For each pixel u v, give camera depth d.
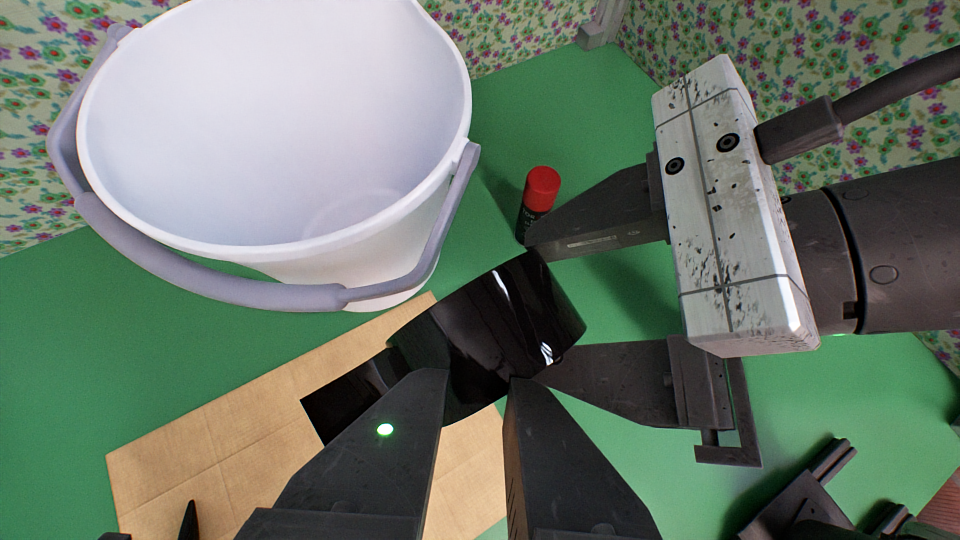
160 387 0.474
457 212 0.609
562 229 0.206
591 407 0.502
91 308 0.506
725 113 0.110
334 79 0.444
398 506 0.090
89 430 0.449
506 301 0.165
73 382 0.469
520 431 0.122
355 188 0.595
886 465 0.500
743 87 0.124
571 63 0.772
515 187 0.637
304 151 0.503
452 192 0.287
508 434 0.138
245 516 0.424
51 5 0.363
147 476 0.432
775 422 0.512
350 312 0.530
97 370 0.476
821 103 0.100
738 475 0.482
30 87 0.402
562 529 0.090
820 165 0.583
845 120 0.097
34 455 0.435
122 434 0.450
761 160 0.108
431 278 0.560
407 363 0.176
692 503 0.465
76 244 0.540
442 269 0.567
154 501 0.423
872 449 0.507
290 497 0.088
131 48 0.317
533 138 0.683
